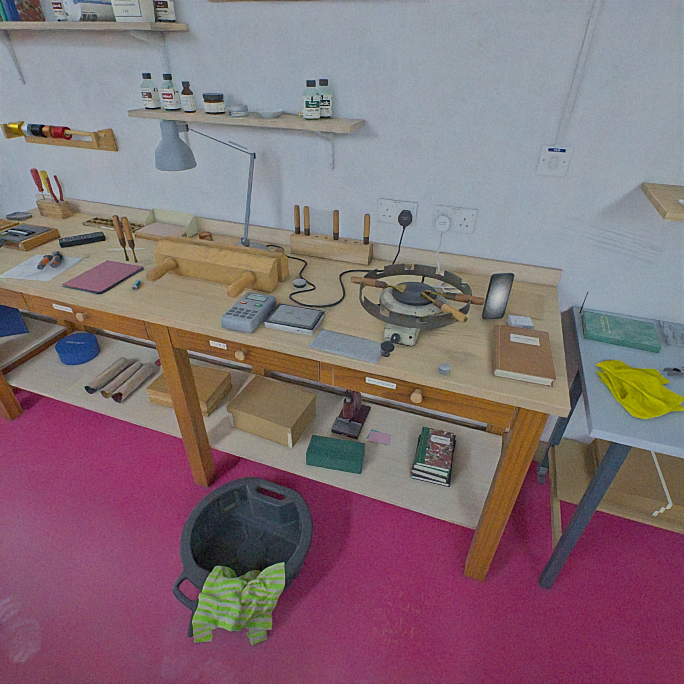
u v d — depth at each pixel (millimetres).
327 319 1324
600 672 1329
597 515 1772
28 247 1721
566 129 1298
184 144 1356
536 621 1444
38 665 1328
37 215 2065
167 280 1526
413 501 1586
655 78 1170
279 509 1623
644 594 1519
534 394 1052
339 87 1448
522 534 1700
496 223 1511
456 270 1612
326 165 1605
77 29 1502
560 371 1127
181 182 1859
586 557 1626
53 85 1817
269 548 1639
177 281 1520
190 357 2440
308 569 1578
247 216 1640
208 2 1445
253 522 1699
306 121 1422
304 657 1353
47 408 2246
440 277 1428
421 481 1659
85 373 2169
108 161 1930
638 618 1455
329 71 1432
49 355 2288
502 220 1499
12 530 1690
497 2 1197
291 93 1510
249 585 1355
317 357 1196
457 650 1373
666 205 1116
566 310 1591
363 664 1339
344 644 1383
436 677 1314
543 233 1476
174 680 1301
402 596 1505
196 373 2036
